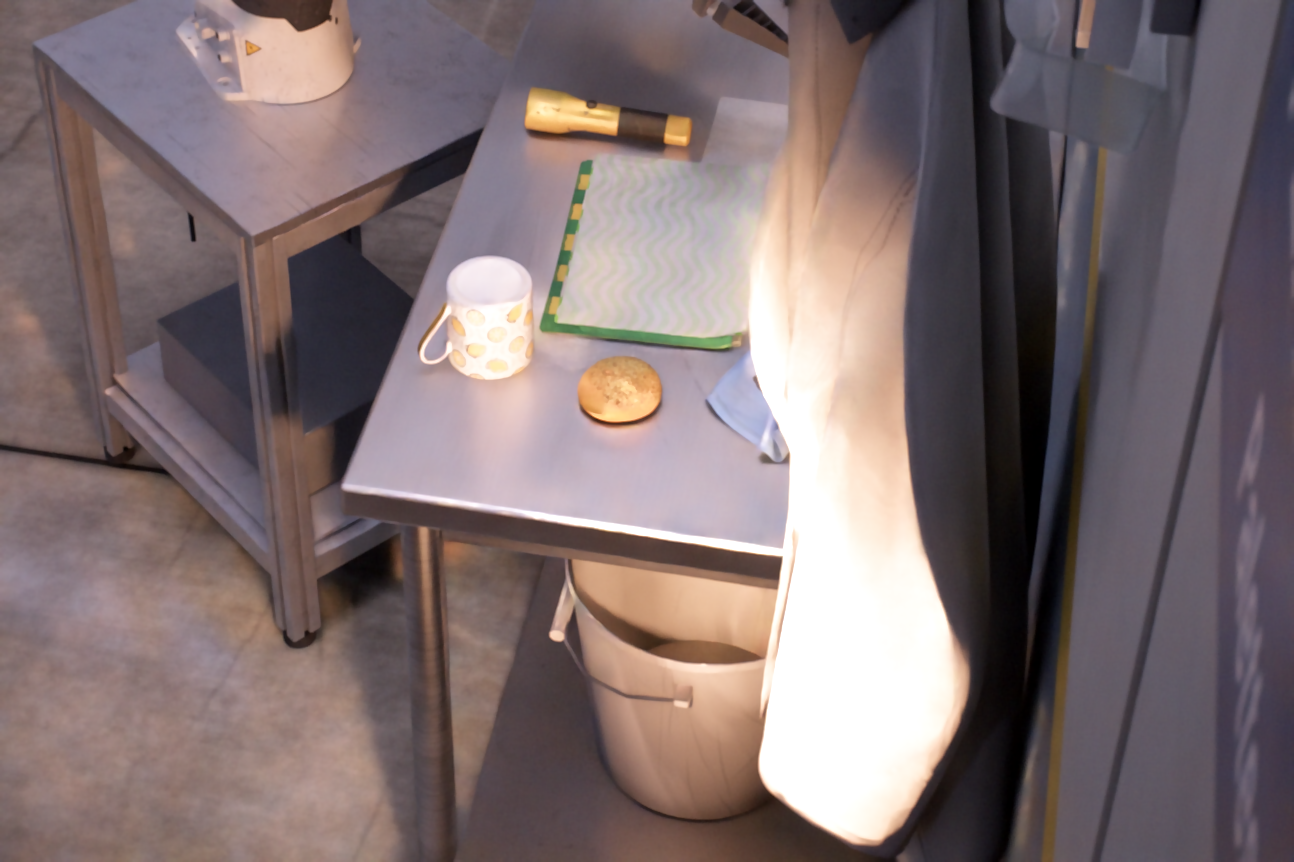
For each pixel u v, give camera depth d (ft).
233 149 8.859
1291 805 1.613
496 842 8.376
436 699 7.809
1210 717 2.190
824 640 5.299
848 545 5.164
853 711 5.356
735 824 8.458
